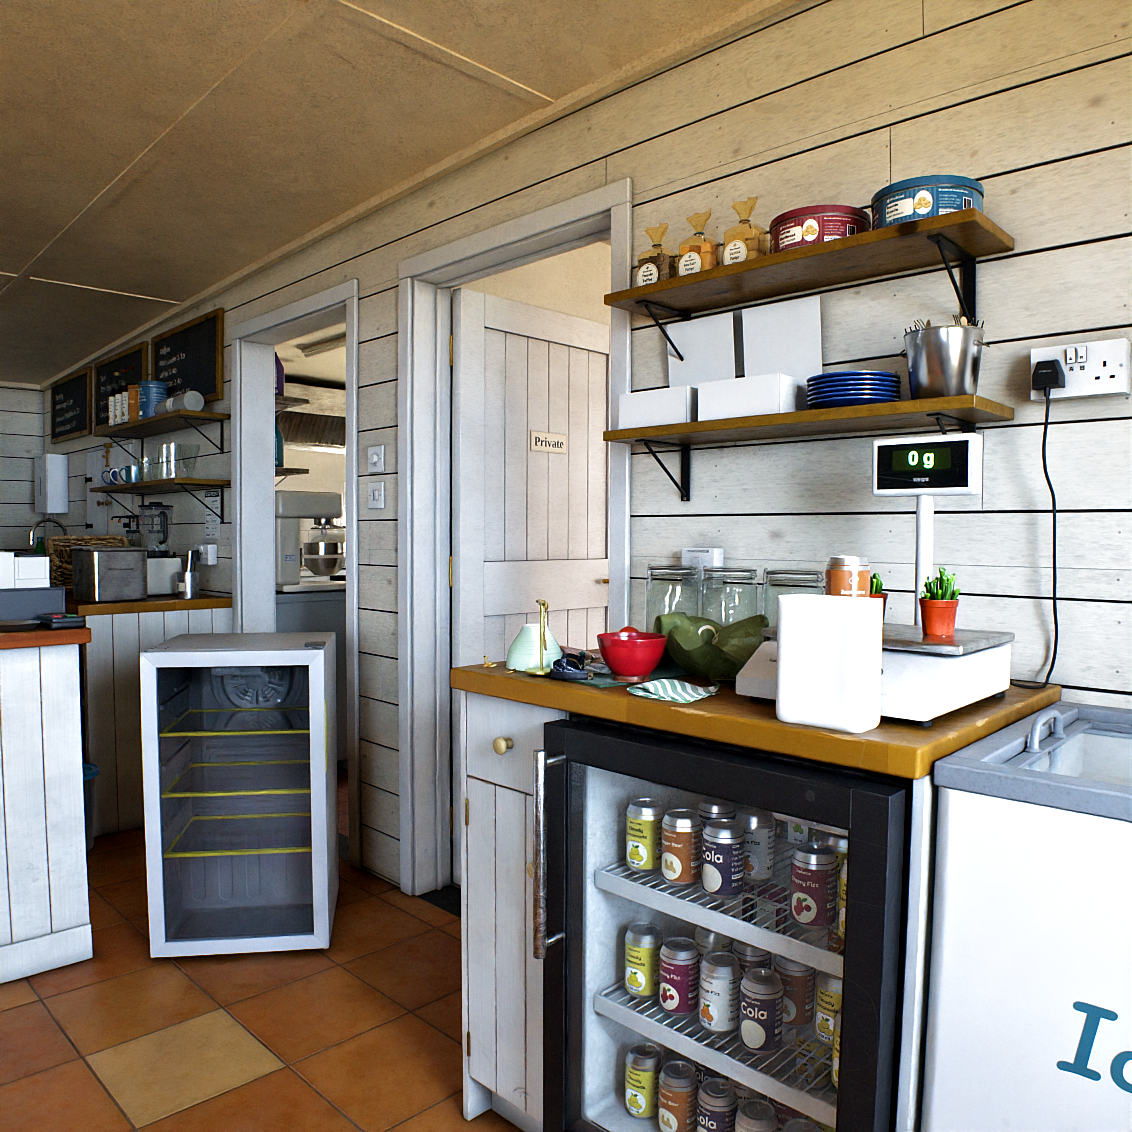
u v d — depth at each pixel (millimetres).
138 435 4274
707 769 1221
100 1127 1639
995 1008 996
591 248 3465
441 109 2279
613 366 2149
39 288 3654
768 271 1662
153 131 2333
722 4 1836
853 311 1724
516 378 3009
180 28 1866
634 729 1398
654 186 2064
